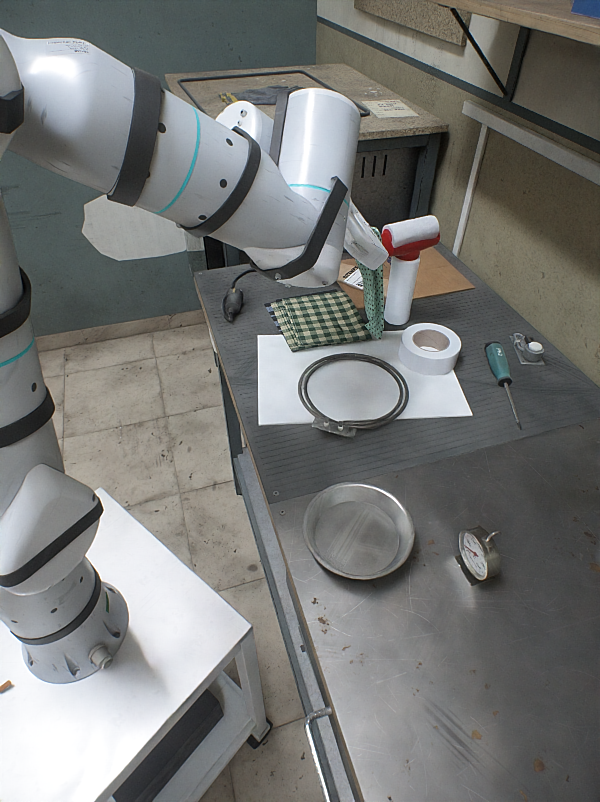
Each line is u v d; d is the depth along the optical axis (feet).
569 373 3.168
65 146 1.294
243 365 3.202
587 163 2.812
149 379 7.418
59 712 2.361
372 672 1.918
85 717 2.348
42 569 1.623
